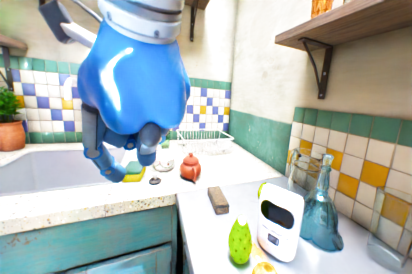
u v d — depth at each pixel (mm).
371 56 407
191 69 1016
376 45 397
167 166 622
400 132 354
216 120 1138
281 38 483
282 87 689
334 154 486
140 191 492
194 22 917
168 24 105
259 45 837
